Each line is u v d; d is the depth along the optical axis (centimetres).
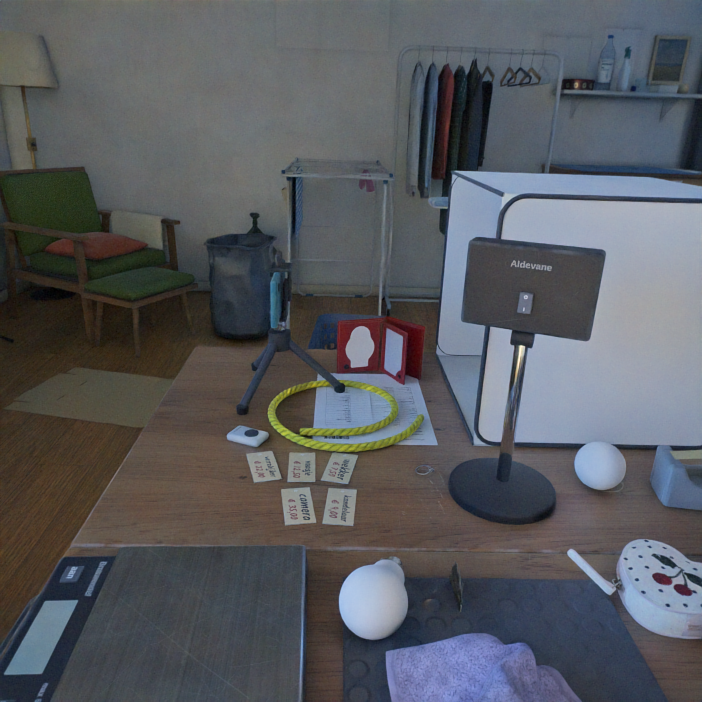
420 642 52.5
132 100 388.1
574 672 50.2
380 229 420.7
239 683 44.8
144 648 47.5
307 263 428.1
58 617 51.5
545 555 64.4
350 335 106.7
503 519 69.0
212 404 95.3
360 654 51.1
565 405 84.0
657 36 379.4
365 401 98.2
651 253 76.6
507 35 379.6
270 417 89.9
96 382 279.9
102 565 57.6
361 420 91.9
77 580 55.5
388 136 399.2
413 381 106.5
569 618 55.6
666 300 78.9
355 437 86.9
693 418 85.2
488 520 69.7
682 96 374.1
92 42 375.9
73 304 392.4
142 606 51.5
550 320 64.6
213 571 55.7
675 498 72.8
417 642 52.4
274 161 403.2
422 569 61.7
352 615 50.3
